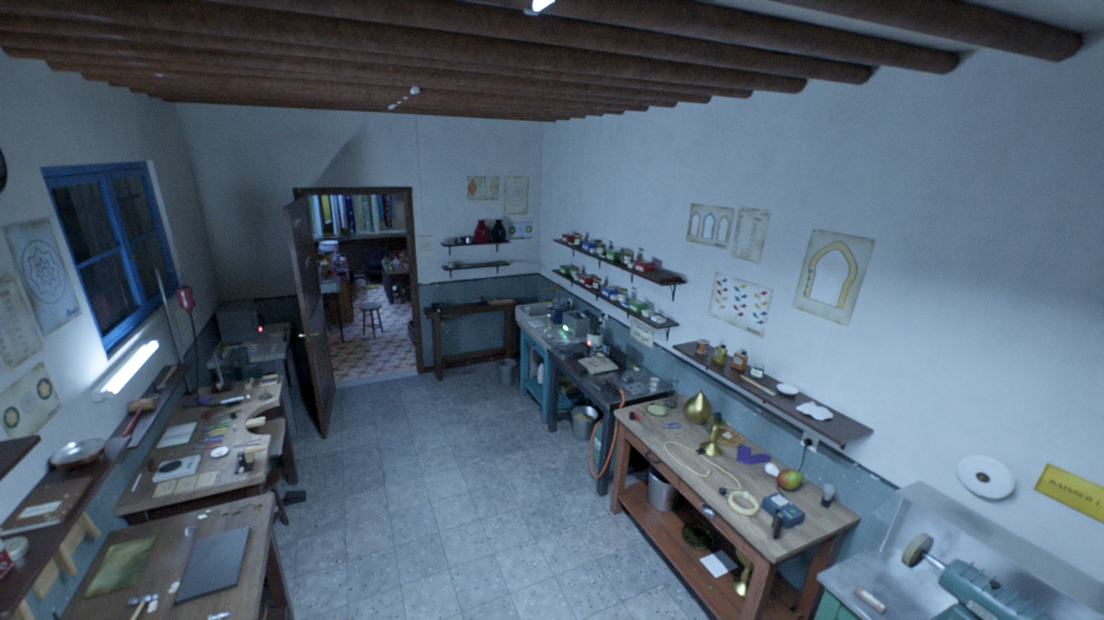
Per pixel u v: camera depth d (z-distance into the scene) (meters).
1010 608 1.425
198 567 1.754
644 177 3.282
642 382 3.305
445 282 4.878
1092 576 1.438
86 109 2.185
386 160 4.232
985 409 1.636
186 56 1.651
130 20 1.150
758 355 2.535
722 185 2.628
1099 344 1.367
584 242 3.906
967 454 1.701
